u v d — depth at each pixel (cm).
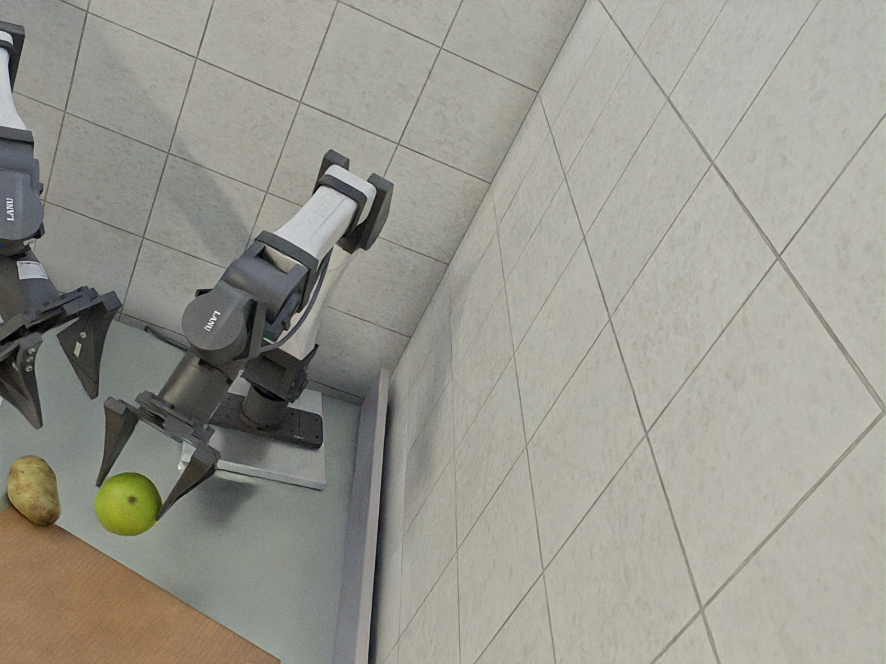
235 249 136.6
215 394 88.8
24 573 99.2
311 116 125.0
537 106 121.0
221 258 137.5
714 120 67.7
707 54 73.3
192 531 114.3
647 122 80.6
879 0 52.5
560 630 61.9
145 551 108.8
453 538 90.2
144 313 143.0
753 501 46.9
